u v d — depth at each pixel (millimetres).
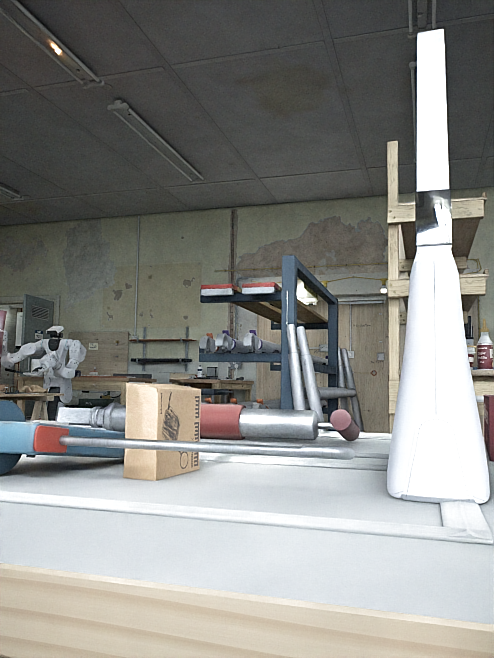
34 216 8342
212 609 200
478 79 4475
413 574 222
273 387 7351
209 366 7651
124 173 6586
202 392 5702
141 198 7460
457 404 367
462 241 2669
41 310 8105
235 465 520
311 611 190
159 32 3943
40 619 219
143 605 208
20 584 223
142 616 207
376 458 589
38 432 400
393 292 2138
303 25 3841
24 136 5640
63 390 5162
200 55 4209
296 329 2606
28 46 4131
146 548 251
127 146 5838
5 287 8729
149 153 6006
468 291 2062
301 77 4486
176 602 204
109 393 7849
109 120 5269
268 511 330
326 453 326
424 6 3534
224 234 7765
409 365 385
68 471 469
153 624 206
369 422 6964
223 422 753
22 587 223
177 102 4914
